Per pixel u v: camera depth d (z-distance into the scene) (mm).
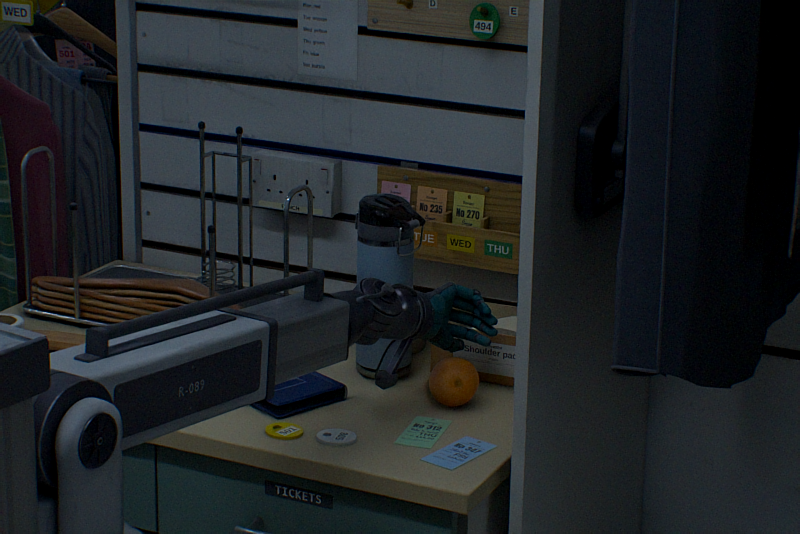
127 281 2777
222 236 2983
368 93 2807
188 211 3000
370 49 2769
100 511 1787
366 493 2281
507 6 2634
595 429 2497
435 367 2459
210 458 2378
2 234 2991
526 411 2238
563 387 2349
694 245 2034
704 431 2688
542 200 2178
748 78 2066
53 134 2996
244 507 2374
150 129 3008
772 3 2115
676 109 1989
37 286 2787
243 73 2882
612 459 2588
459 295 2475
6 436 1498
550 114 2159
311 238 2633
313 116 2845
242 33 2863
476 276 2790
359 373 2586
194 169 2972
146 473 2433
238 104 2901
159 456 2415
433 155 2768
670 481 2735
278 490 2341
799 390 2605
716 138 2001
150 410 1899
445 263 2809
